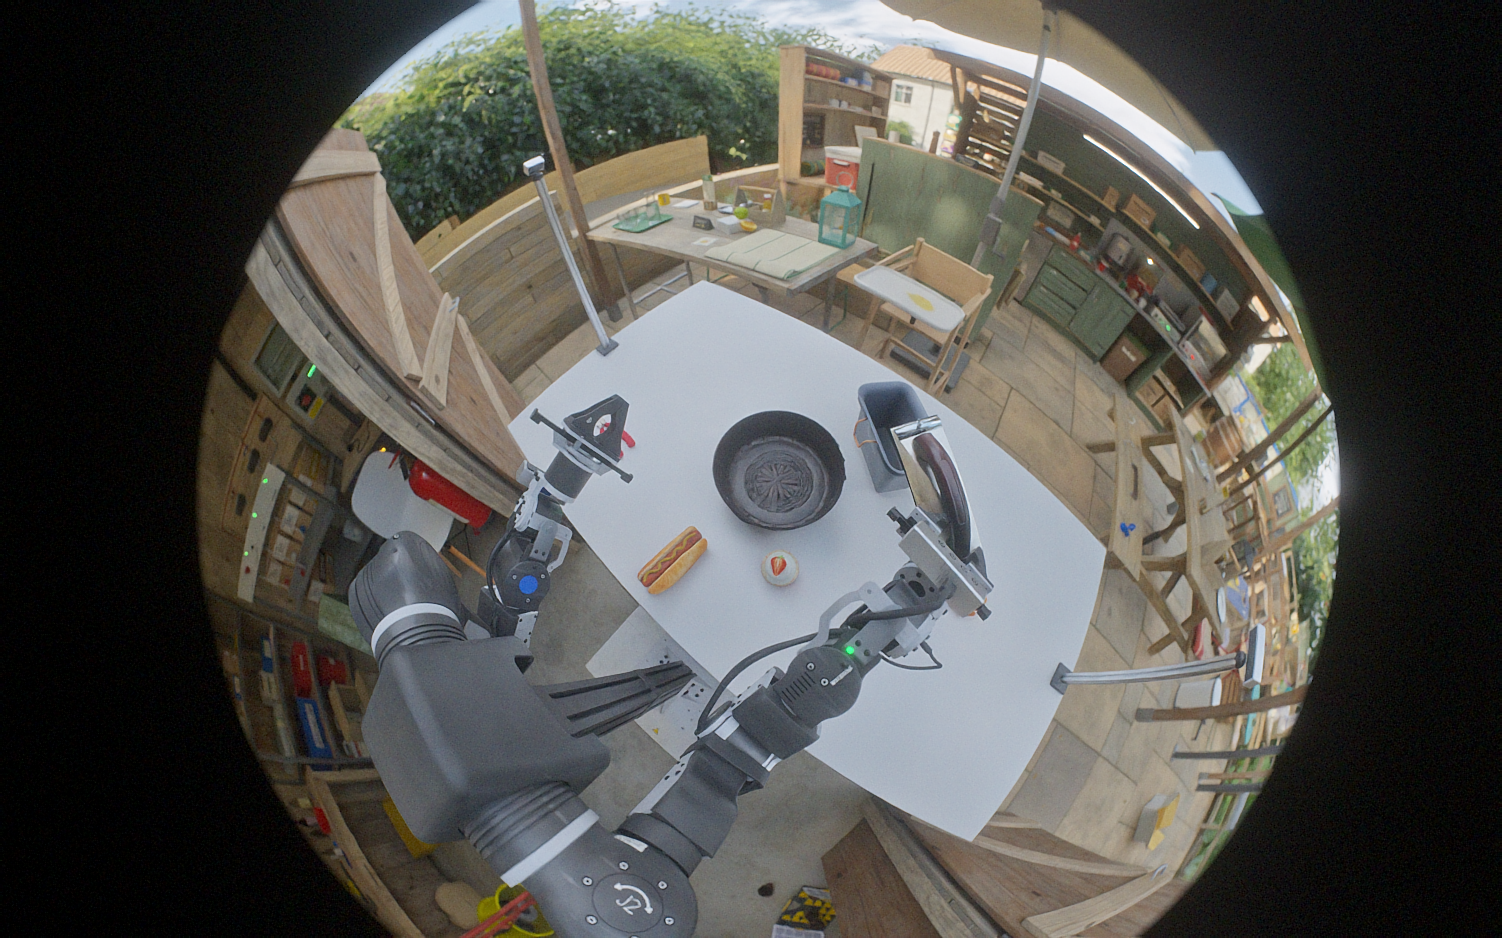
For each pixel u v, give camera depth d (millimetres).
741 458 685
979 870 333
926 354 1814
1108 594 1220
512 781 101
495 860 59
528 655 227
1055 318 2163
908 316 1191
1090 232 1426
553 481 351
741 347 856
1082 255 1470
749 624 570
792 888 737
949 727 474
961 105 1028
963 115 1184
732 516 655
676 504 666
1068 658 500
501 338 1595
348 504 882
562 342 2023
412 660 99
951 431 744
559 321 1911
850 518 652
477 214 1548
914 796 418
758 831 887
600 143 2092
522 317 1635
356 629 586
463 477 687
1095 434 1703
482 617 316
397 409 411
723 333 885
